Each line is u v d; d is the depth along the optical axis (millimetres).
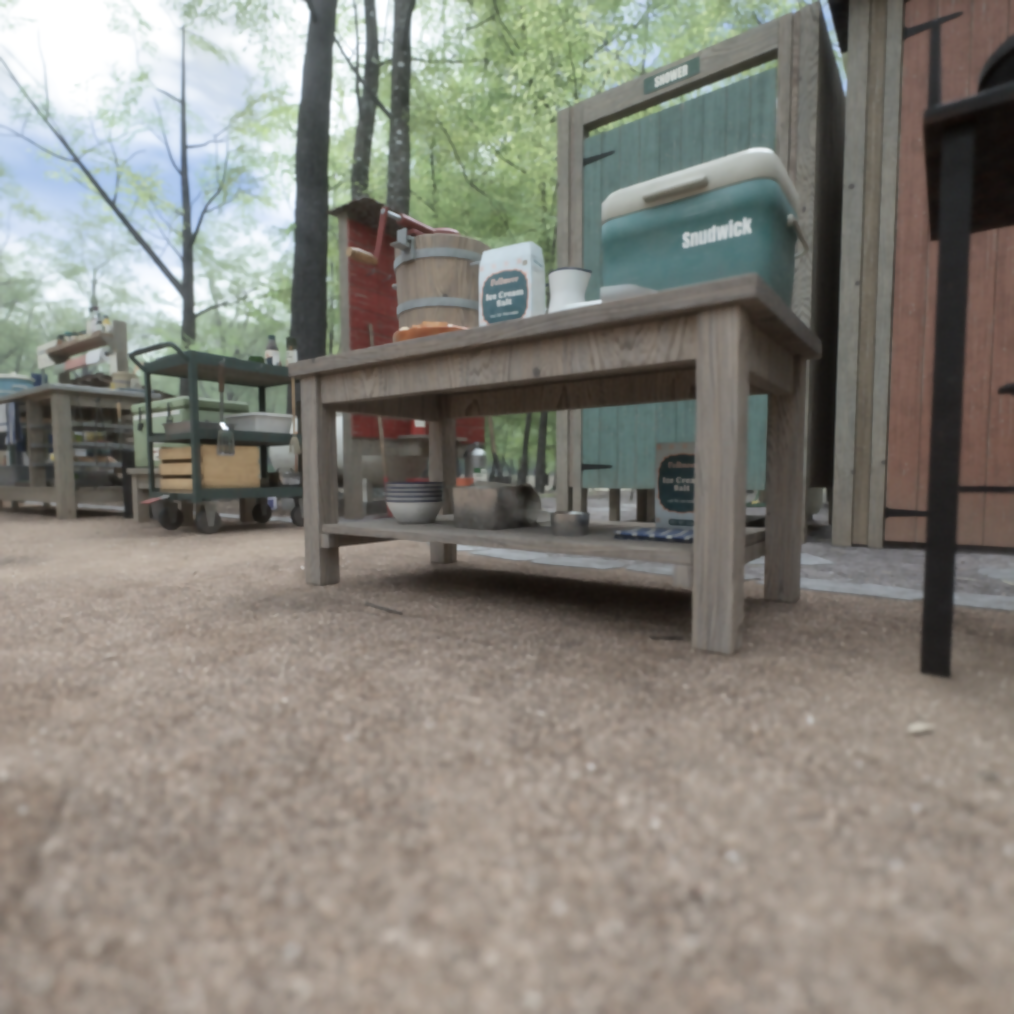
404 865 437
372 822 491
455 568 1845
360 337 3954
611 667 887
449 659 928
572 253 3046
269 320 13586
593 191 2947
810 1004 321
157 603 1347
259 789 544
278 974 342
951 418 818
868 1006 320
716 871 429
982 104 764
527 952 357
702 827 483
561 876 424
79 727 680
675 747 625
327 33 6926
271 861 442
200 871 431
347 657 940
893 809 508
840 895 404
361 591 1480
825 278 2654
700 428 947
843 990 330
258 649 985
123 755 611
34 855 450
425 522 1566
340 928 376
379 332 4084
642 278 1243
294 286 7062
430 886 415
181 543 2566
